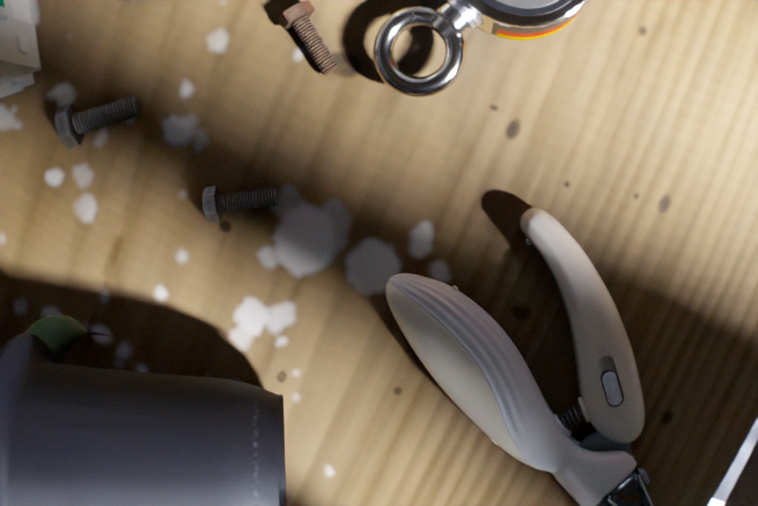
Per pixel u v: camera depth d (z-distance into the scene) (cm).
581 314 27.7
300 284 30.8
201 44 30.1
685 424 30.0
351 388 31.1
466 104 29.3
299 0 29.5
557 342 30.1
